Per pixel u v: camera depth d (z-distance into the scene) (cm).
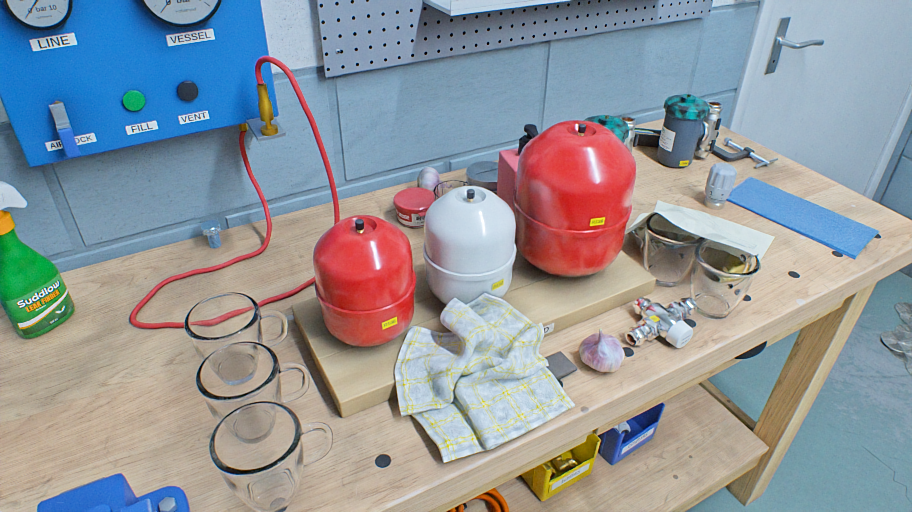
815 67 170.4
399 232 73.6
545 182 78.7
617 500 133.0
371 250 69.2
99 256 98.0
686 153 122.9
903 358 202.1
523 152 83.4
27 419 71.2
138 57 76.9
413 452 68.9
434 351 76.4
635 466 140.2
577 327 86.2
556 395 74.9
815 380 129.6
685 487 135.6
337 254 69.2
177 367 78.8
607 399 75.6
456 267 76.9
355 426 71.8
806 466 168.0
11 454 67.1
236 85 85.1
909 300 228.0
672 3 127.3
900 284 236.1
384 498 64.2
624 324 86.8
